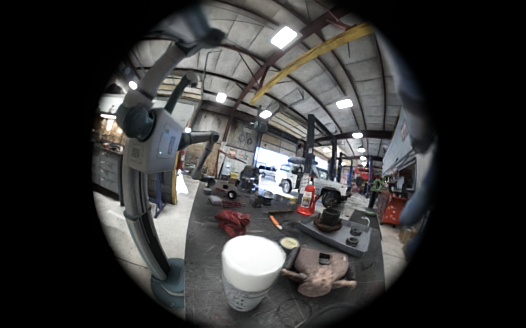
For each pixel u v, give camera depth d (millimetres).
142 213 178
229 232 310
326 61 1665
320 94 3482
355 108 3268
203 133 600
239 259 55
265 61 2361
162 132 221
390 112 1519
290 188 5371
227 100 4980
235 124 6123
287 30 637
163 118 200
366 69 908
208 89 3848
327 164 12902
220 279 97
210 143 689
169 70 92
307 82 3051
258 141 6751
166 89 2499
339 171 6196
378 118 2560
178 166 1536
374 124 3200
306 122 6370
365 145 6476
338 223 371
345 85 2324
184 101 1410
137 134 102
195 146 4760
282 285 104
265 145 7032
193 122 4431
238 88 3963
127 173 120
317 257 137
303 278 85
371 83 1248
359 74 1314
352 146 7670
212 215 418
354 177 8059
